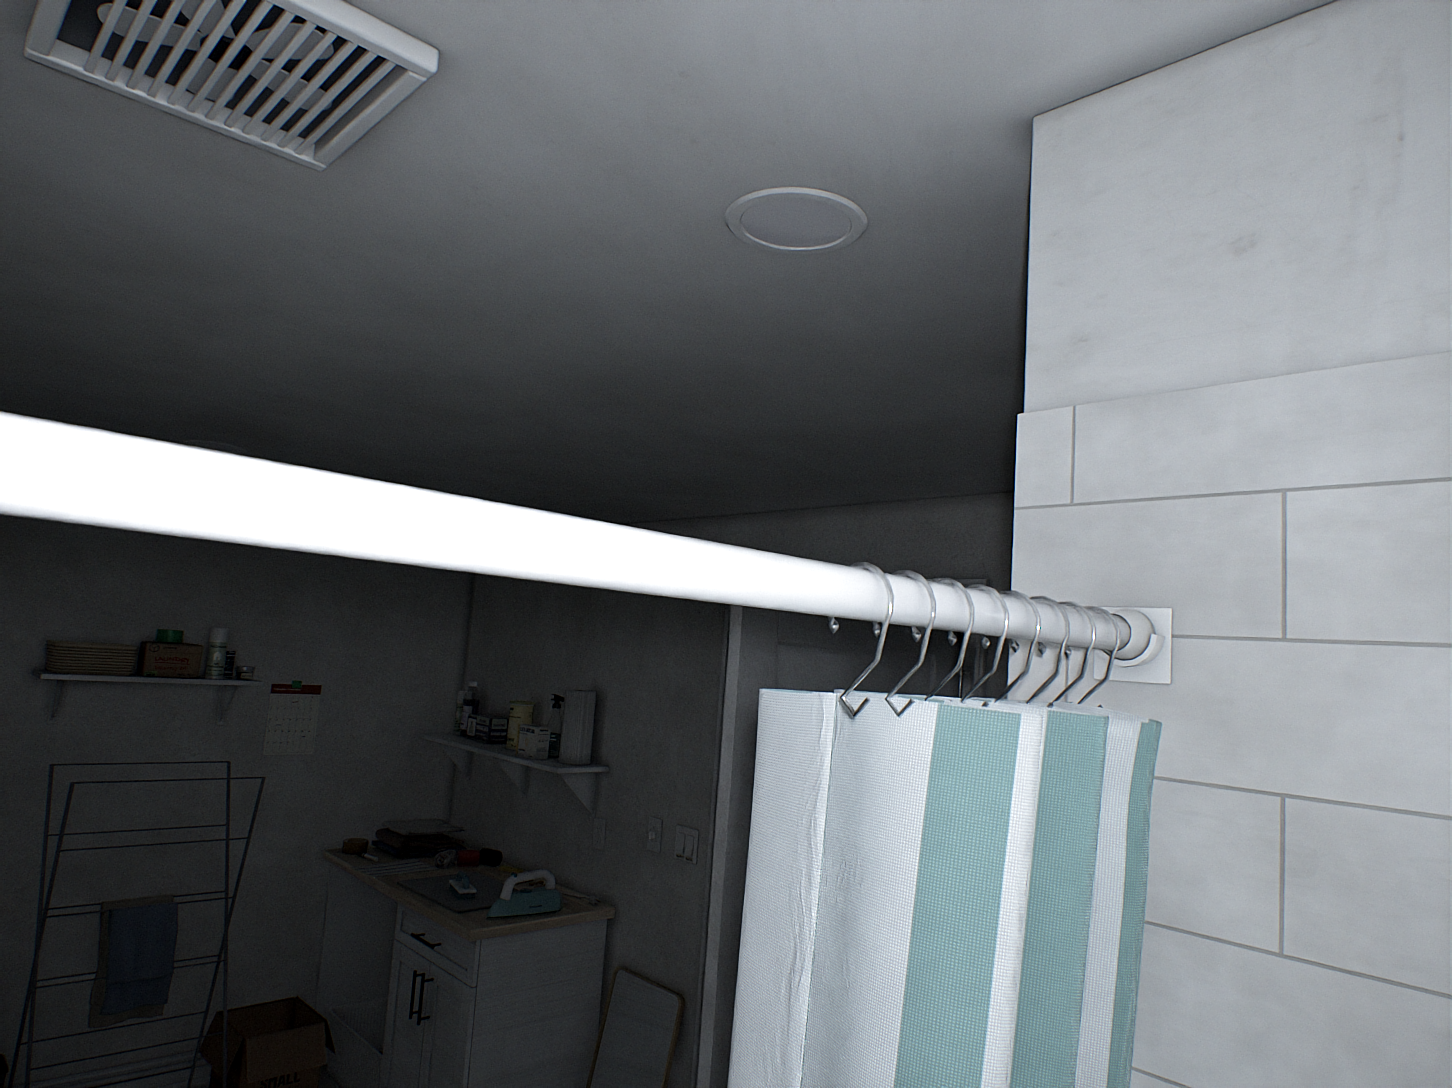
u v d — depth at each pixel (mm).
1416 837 545
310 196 1070
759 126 864
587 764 3638
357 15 732
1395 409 582
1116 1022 533
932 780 468
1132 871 540
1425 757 548
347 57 798
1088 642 618
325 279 1326
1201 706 643
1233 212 680
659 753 3423
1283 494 623
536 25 743
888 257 1124
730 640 1991
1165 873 645
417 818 4362
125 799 3560
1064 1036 483
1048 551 741
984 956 440
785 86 800
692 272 1212
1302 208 646
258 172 1020
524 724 3763
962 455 2131
